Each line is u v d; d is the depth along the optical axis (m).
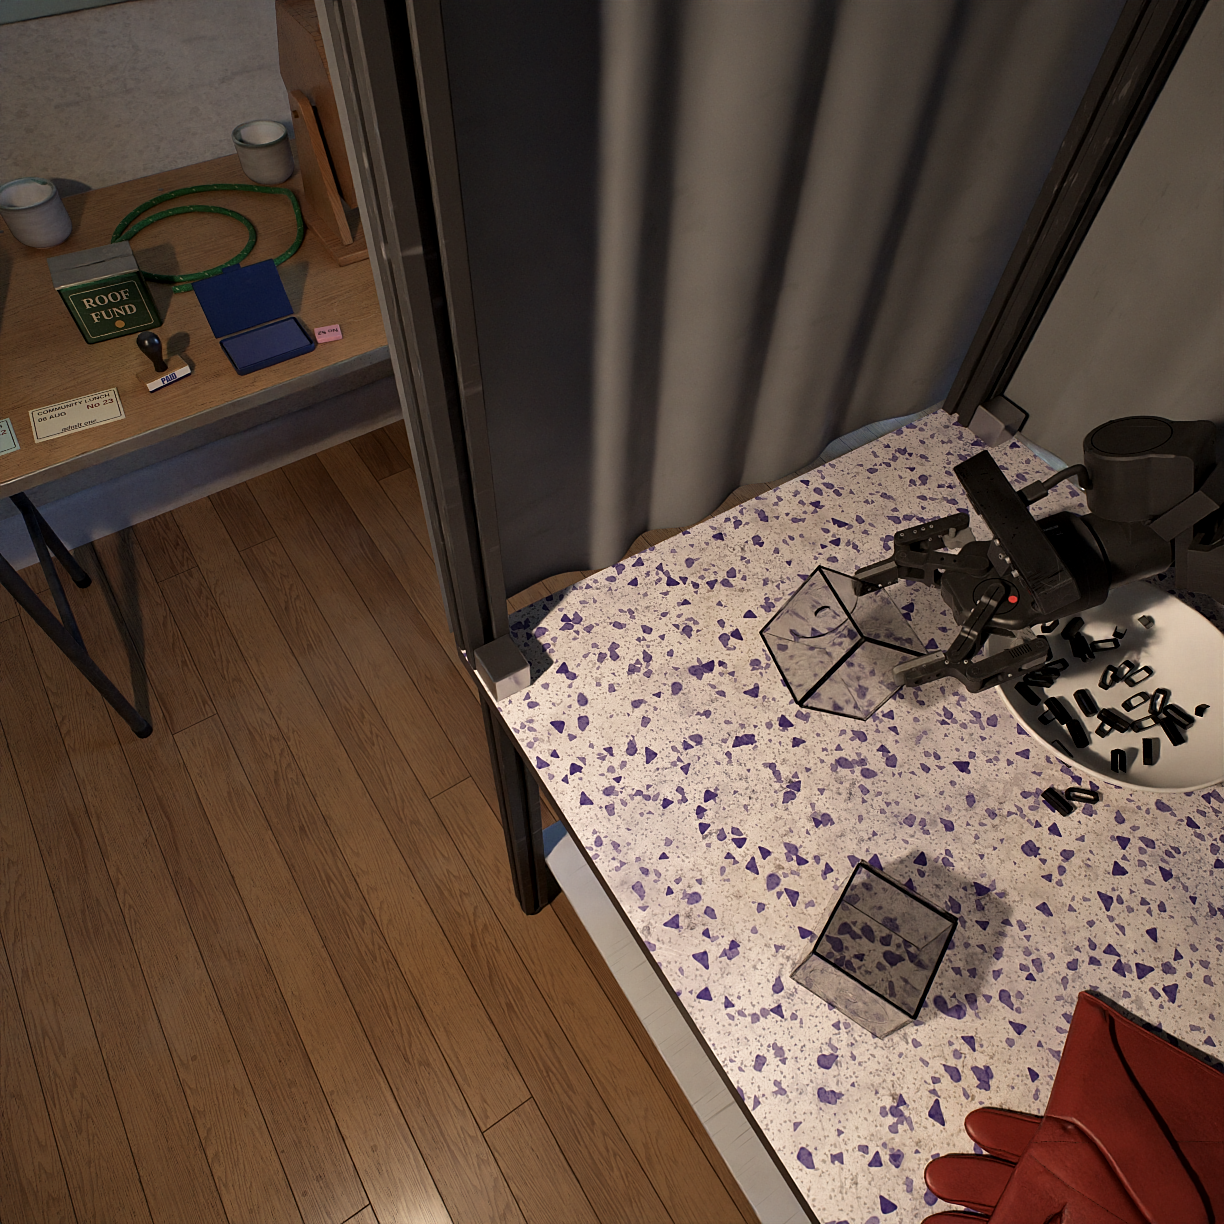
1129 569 0.620
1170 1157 0.556
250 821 1.511
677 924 0.666
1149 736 0.765
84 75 1.300
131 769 1.559
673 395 0.751
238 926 1.408
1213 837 0.723
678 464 0.823
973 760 0.757
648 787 0.731
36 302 1.213
